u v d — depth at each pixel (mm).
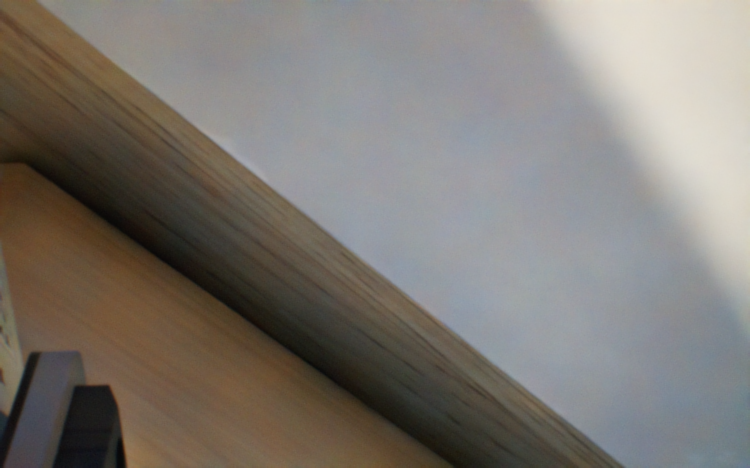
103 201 381
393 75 291
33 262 349
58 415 211
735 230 298
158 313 365
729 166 285
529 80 282
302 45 291
